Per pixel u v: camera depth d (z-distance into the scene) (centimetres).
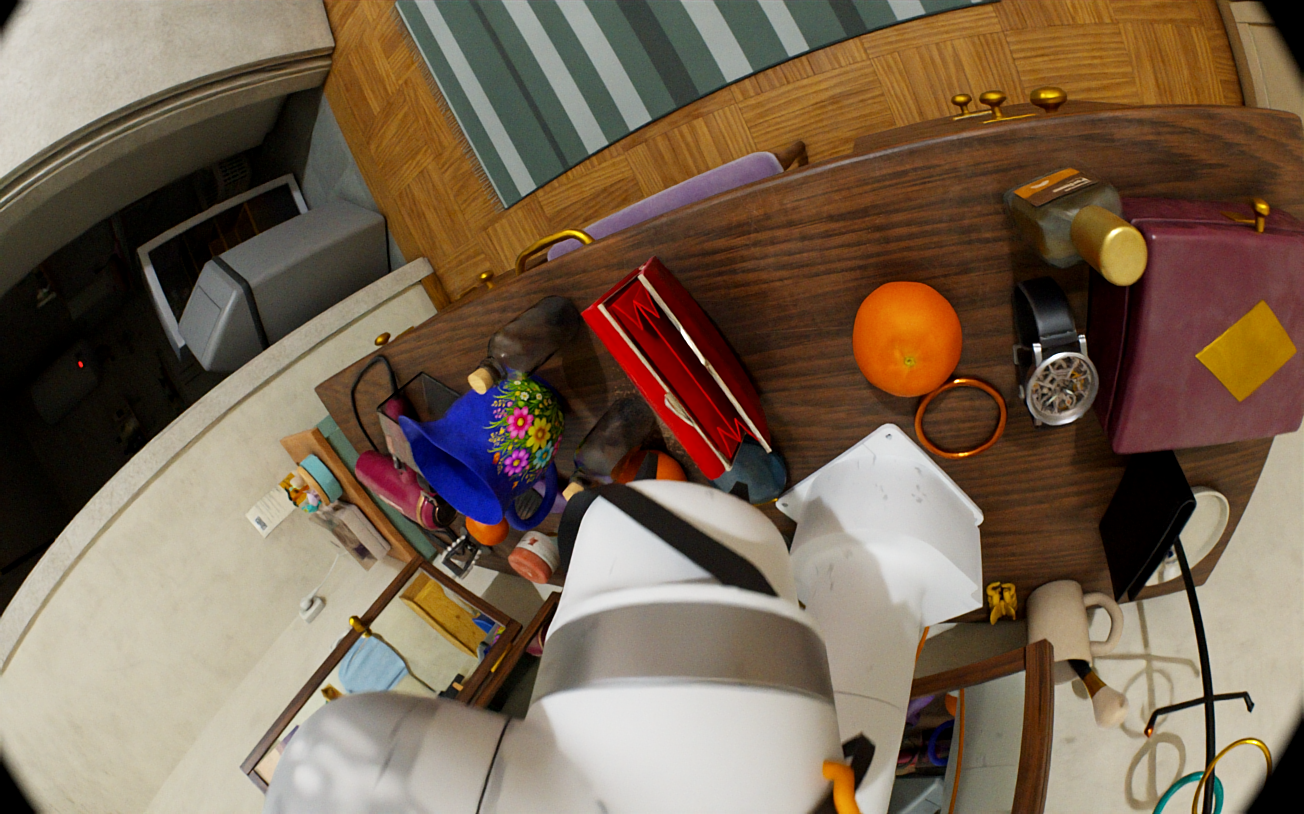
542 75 93.0
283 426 104.0
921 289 20.1
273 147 153.1
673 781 5.6
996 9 44.6
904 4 53.4
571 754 6.4
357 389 62.7
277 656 81.5
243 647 79.5
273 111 125.9
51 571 34.8
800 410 31.2
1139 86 34.5
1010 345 21.4
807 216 23.4
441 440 31.7
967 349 23.0
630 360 24.2
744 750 6.1
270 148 154.5
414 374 51.4
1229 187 7.4
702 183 52.2
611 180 104.8
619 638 8.5
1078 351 14.4
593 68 87.7
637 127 93.2
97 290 150.1
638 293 24.5
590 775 5.8
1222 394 9.3
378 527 88.4
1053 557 26.9
